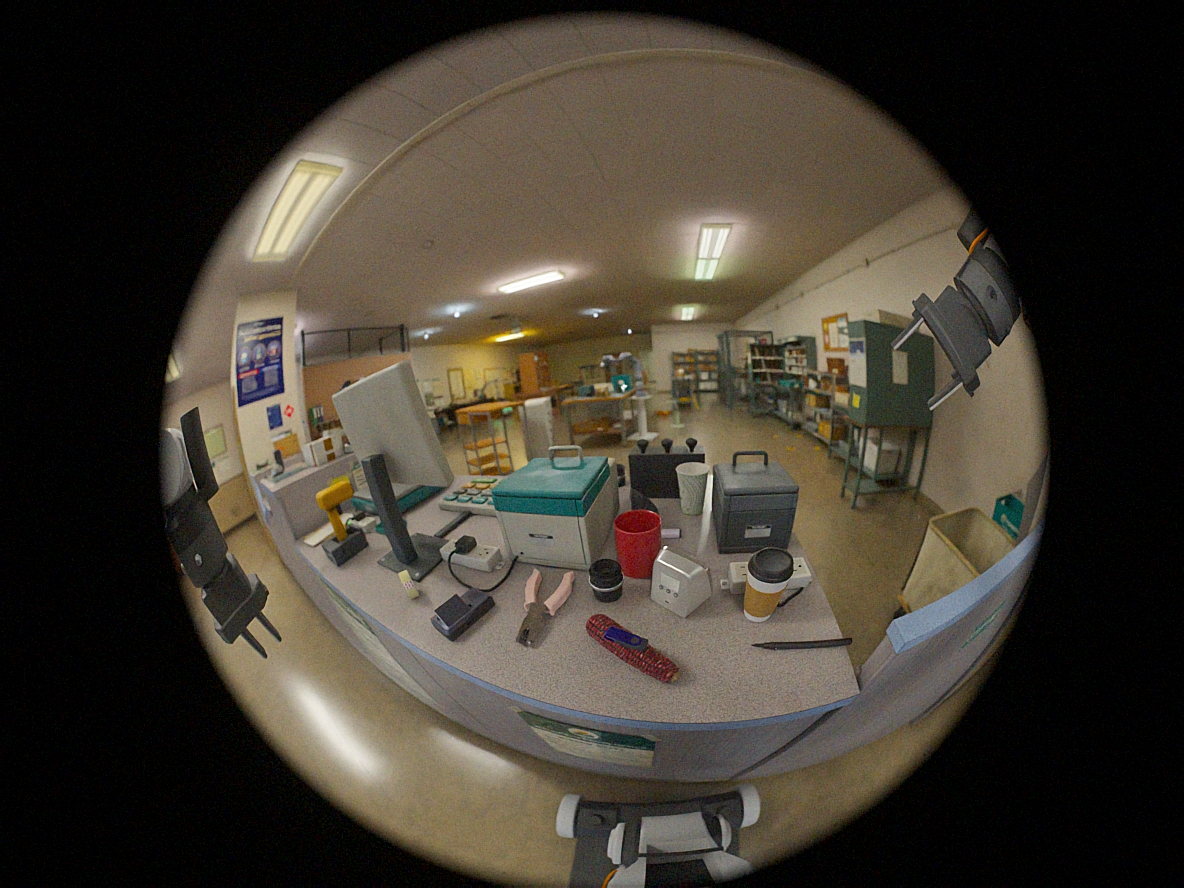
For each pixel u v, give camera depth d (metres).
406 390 0.394
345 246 1.360
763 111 0.524
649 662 0.274
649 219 2.489
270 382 1.379
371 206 1.054
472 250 2.652
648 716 0.222
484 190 1.517
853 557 1.362
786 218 1.969
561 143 1.104
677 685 0.259
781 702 0.191
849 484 2.020
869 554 1.318
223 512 1.516
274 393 1.457
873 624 0.821
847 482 2.065
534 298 5.578
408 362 0.390
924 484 1.525
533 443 4.188
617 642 0.297
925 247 0.734
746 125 0.731
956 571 0.384
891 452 1.973
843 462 2.878
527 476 0.547
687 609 0.363
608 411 5.700
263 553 1.525
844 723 0.180
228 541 1.381
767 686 0.221
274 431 1.503
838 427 3.242
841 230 1.769
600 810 0.310
